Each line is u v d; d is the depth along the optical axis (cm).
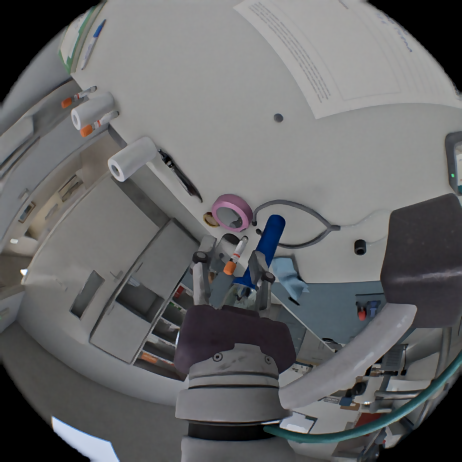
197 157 21.9
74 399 41.6
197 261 11.8
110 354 113.6
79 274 125.7
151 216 198.0
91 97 17.2
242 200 24.5
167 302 179.0
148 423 86.4
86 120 15.0
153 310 176.8
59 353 80.2
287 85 10.5
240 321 6.9
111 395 98.6
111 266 154.6
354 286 27.1
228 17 5.6
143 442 46.3
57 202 356.6
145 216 192.6
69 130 46.7
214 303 223.6
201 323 6.2
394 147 9.1
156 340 168.5
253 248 33.4
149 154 22.6
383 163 11.0
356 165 13.1
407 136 7.4
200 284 9.6
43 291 86.6
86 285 136.8
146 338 150.2
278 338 6.6
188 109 16.3
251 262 15.7
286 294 43.4
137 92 15.6
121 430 47.3
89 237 140.9
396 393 11.9
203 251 13.0
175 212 195.1
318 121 12.0
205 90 13.6
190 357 5.0
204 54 9.9
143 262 165.6
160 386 162.2
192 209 32.5
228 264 27.1
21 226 116.5
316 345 181.3
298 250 27.6
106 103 16.4
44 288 88.6
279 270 31.8
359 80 6.7
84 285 127.3
